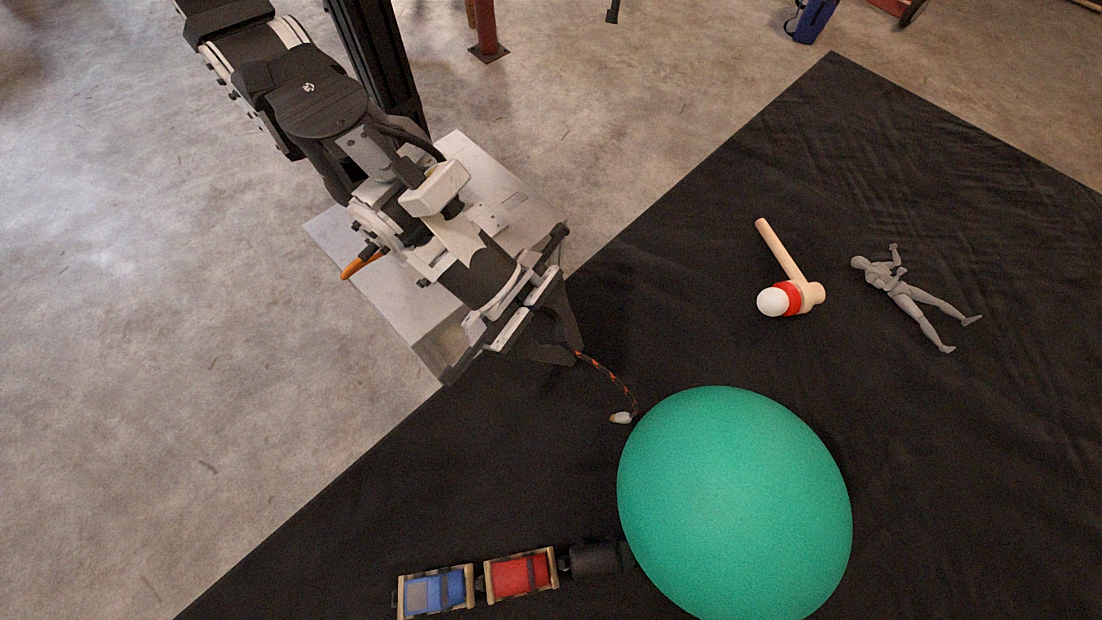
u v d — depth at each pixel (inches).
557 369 19.09
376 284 34.00
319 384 48.26
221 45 13.53
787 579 10.21
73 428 44.77
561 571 15.47
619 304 20.79
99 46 74.85
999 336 20.89
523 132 68.94
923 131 27.93
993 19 92.93
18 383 46.68
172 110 67.94
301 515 15.93
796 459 11.17
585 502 16.59
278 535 15.59
